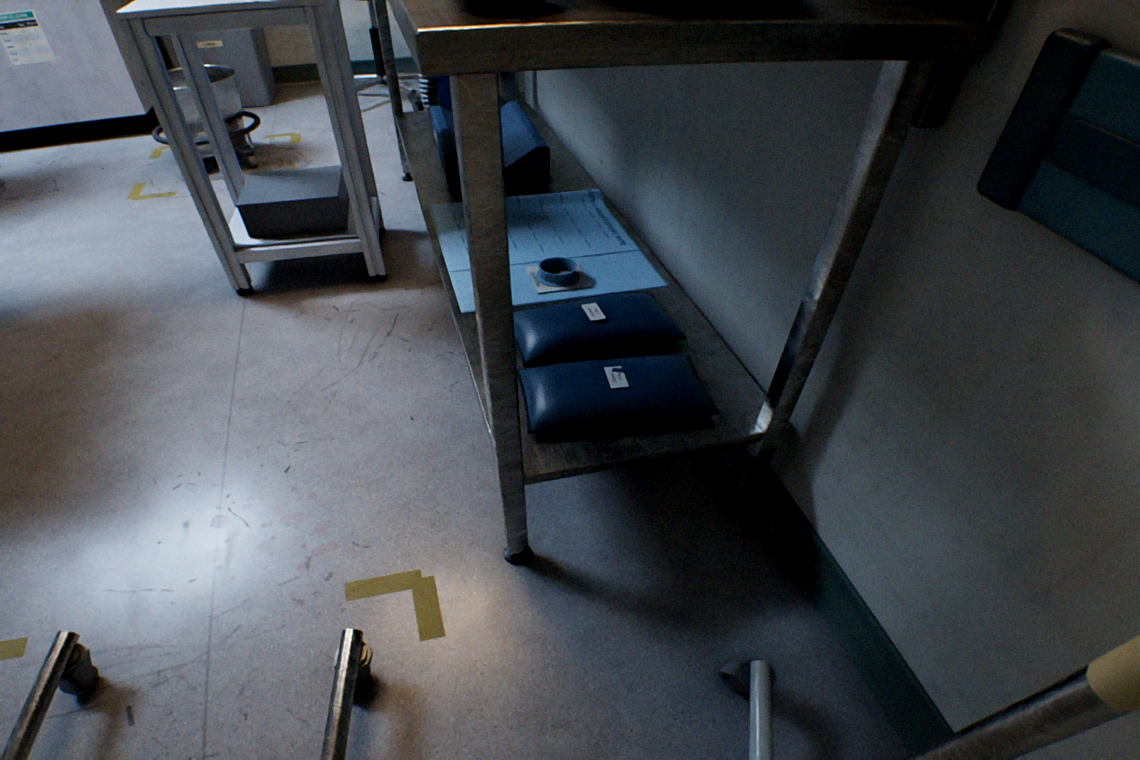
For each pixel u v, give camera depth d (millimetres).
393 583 995
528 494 1137
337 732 731
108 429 1230
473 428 1258
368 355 1423
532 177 1576
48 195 2048
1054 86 449
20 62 2127
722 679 879
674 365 973
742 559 1042
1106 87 415
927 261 649
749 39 460
